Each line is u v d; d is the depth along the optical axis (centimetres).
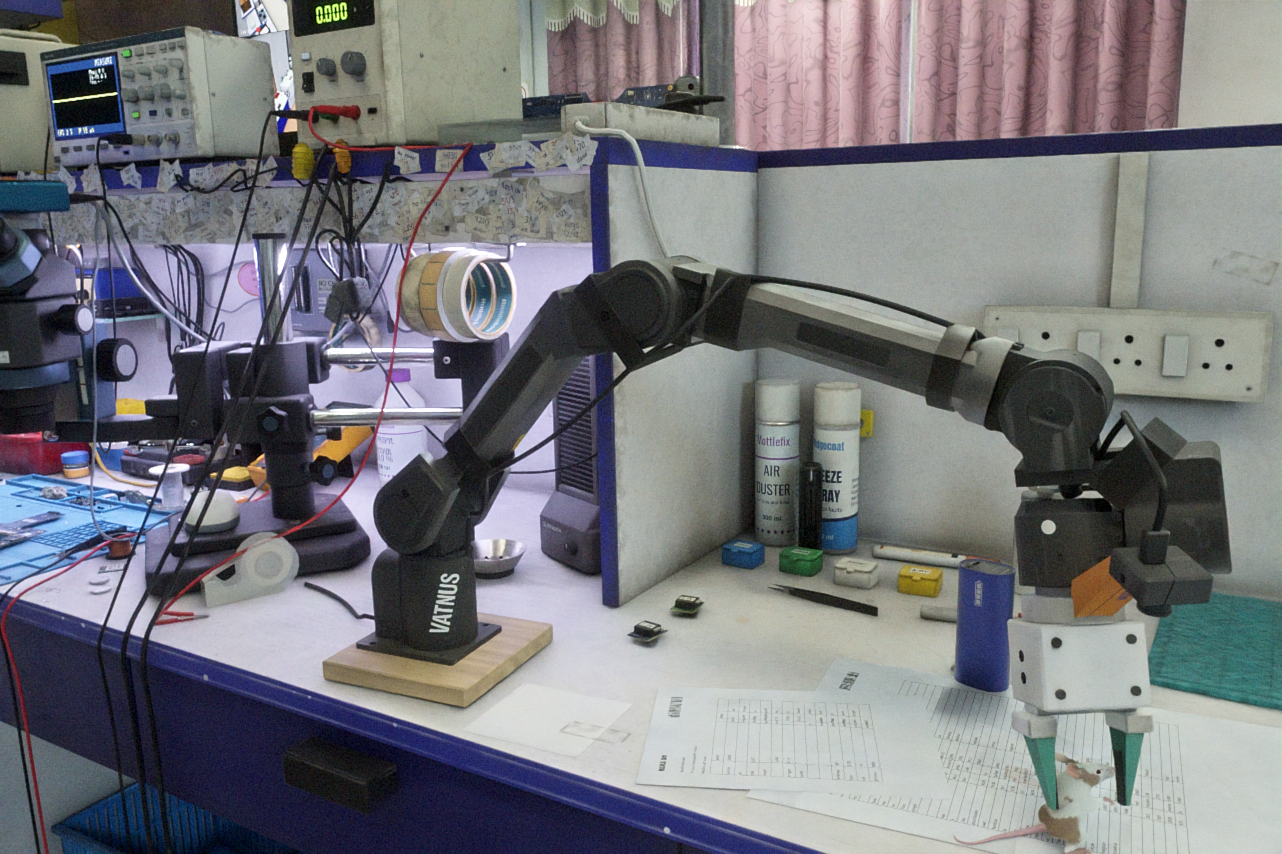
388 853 84.6
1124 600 58.5
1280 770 70.2
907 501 118.2
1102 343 101.3
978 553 115.1
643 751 74.5
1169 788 68.3
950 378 62.9
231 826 190.5
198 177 122.9
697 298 70.5
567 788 72.1
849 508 115.3
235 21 152.1
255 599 106.1
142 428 113.5
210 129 124.8
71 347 105.5
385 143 108.2
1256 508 100.0
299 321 160.5
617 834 71.3
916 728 76.7
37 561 118.6
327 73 109.3
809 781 69.9
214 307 173.9
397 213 108.0
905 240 112.8
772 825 65.2
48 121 150.1
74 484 152.1
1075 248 104.1
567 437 114.5
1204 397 97.5
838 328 65.7
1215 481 57.4
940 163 109.4
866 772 70.9
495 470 81.0
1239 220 96.4
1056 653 60.5
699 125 111.4
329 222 113.8
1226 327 95.6
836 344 66.0
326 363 119.1
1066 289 105.3
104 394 114.2
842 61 490.4
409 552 84.6
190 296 174.8
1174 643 90.0
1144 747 73.6
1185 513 58.1
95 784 173.0
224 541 112.2
